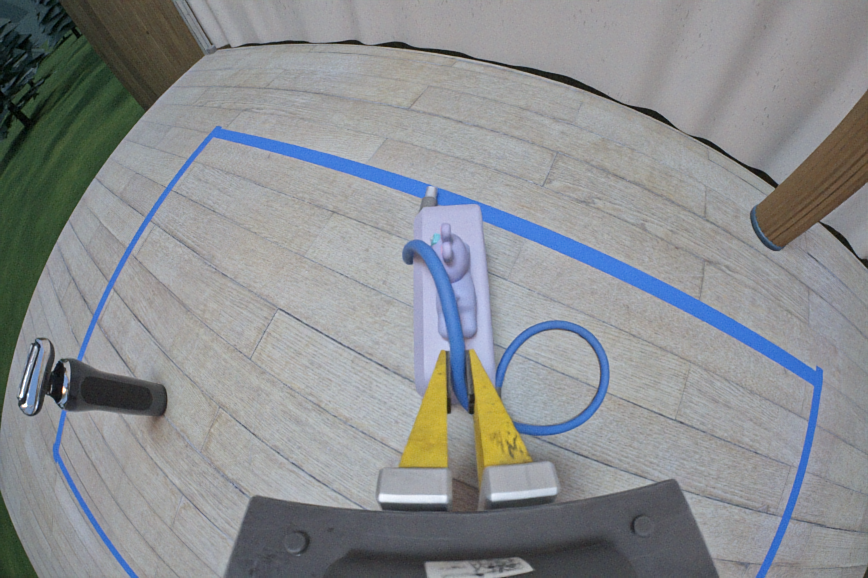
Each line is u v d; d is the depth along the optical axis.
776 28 0.143
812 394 0.205
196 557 0.196
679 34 0.229
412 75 0.383
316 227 0.305
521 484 0.082
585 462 0.219
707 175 0.303
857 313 0.222
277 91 0.403
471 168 0.317
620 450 0.219
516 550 0.061
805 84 0.164
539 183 0.306
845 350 0.211
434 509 0.082
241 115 0.392
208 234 0.317
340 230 0.302
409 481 0.084
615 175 0.305
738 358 0.232
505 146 0.325
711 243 0.273
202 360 0.266
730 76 0.226
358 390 0.250
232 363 0.264
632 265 0.270
